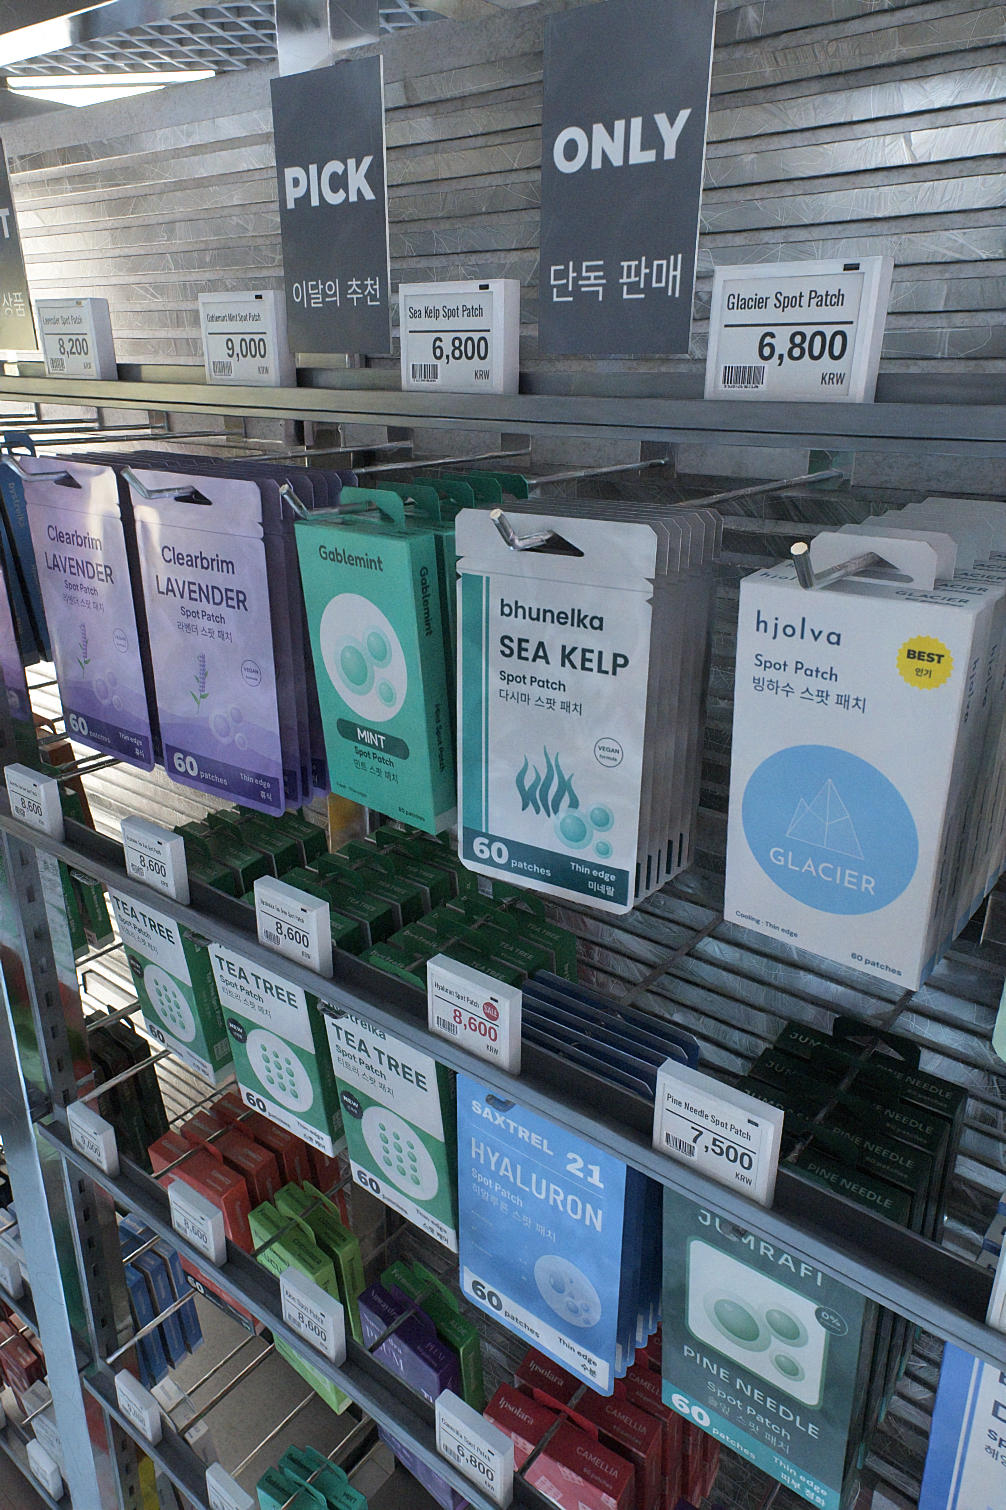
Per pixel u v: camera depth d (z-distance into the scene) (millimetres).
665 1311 509
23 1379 1286
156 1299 1082
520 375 344
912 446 259
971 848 414
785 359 277
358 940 670
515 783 456
